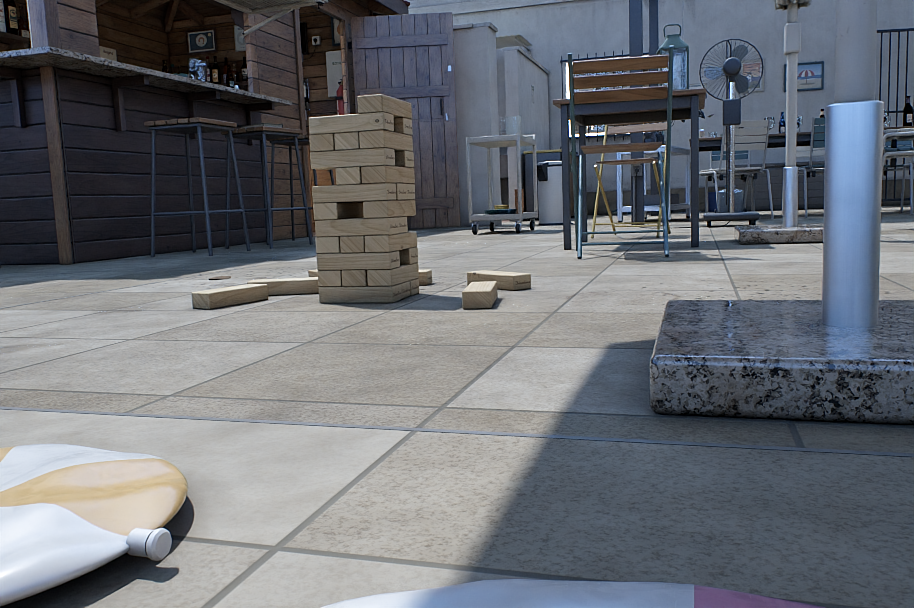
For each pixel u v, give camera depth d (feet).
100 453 2.291
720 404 2.823
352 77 25.004
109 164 14.608
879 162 3.245
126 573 1.795
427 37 24.125
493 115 25.599
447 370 3.831
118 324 5.892
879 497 2.064
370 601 1.504
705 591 1.495
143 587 1.724
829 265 3.358
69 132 13.676
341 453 2.607
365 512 2.098
